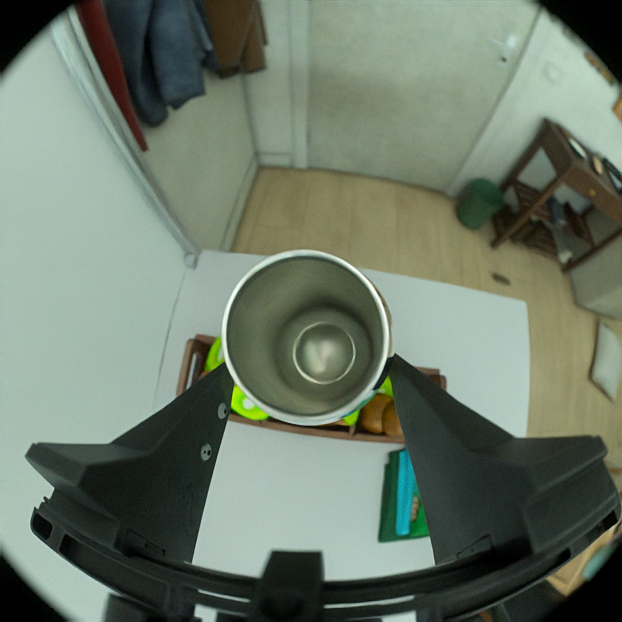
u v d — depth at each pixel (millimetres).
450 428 60
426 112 948
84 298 217
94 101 136
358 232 1341
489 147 1007
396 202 1406
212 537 316
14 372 126
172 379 392
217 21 417
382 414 307
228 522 327
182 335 412
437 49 614
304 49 738
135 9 159
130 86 328
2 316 113
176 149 656
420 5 434
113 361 276
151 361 368
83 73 102
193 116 677
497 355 403
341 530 325
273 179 1447
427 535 306
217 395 94
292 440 369
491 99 743
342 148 1289
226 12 399
